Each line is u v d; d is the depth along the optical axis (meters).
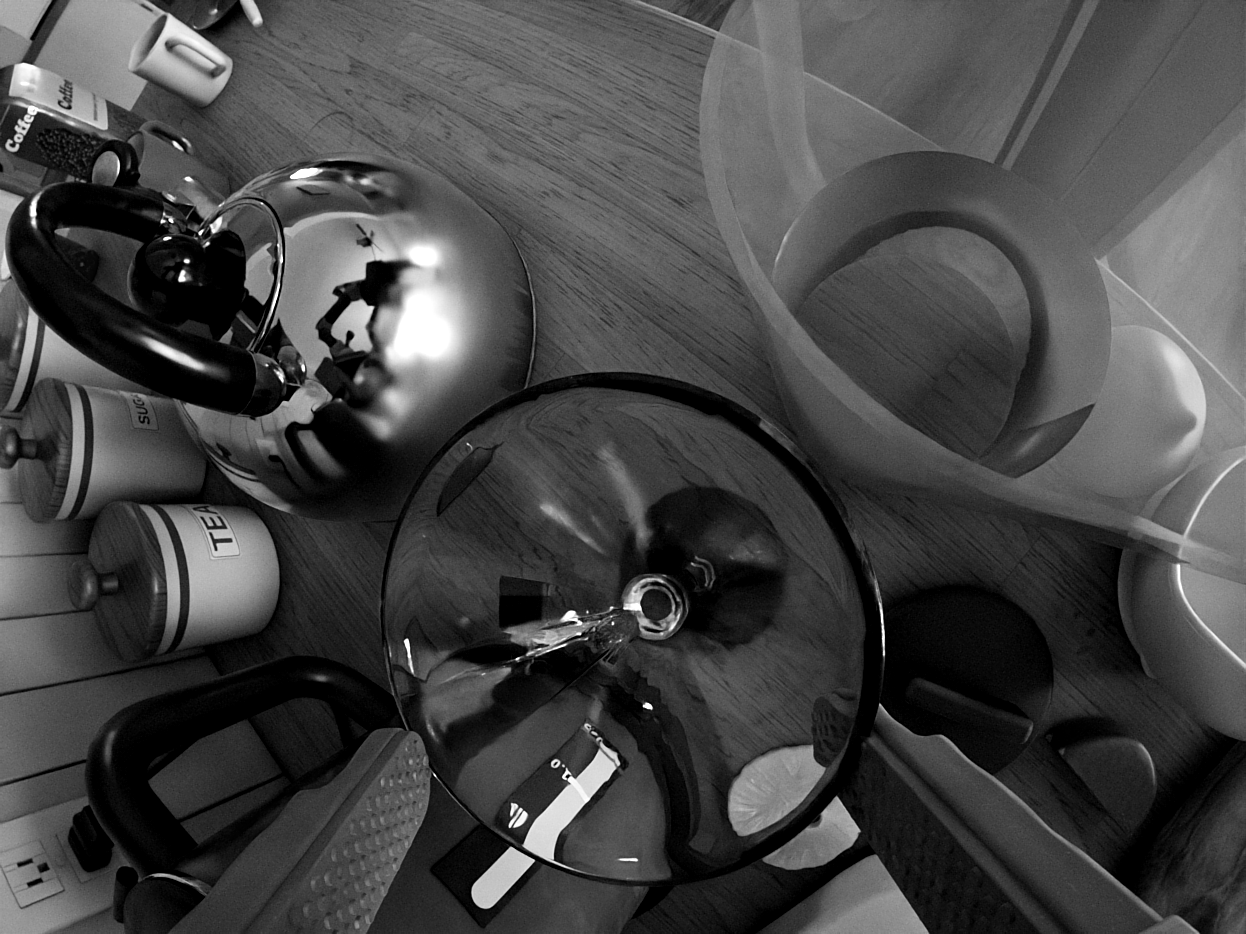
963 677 0.211
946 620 0.218
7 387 0.323
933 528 0.243
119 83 1.325
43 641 0.292
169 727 0.177
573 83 0.321
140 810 0.137
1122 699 0.203
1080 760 0.189
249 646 0.387
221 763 0.336
